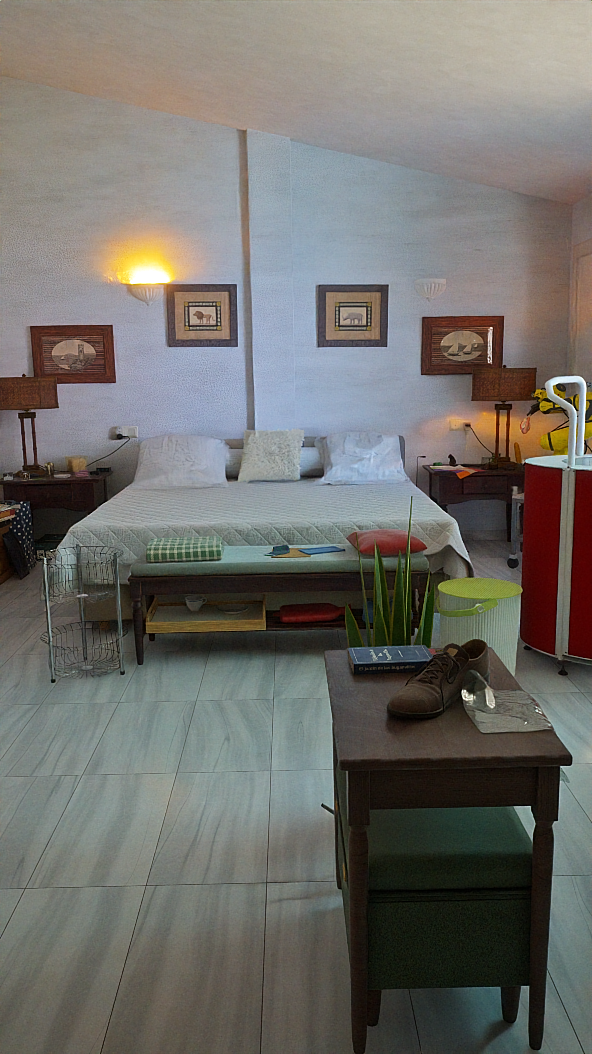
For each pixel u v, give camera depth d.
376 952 1.577
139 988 1.751
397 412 6.063
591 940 1.872
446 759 1.438
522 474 5.690
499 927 1.571
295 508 4.480
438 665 1.672
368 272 5.880
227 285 5.854
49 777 2.678
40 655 3.847
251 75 4.583
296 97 4.790
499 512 6.208
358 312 5.915
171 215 5.794
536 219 5.828
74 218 5.790
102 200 5.770
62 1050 1.594
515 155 4.996
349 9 3.523
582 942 1.866
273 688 3.394
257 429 5.998
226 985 1.755
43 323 5.917
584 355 5.633
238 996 1.724
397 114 4.713
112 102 5.656
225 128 5.694
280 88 4.694
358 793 1.464
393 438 5.656
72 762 2.779
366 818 1.473
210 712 3.166
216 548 3.641
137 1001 1.715
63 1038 1.623
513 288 5.912
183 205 5.783
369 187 5.776
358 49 3.920
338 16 3.612
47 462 6.098
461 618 3.365
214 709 3.194
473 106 4.339
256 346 5.891
